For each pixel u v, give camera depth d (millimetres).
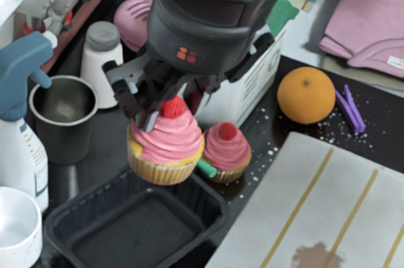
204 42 671
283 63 1454
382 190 1314
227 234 1259
